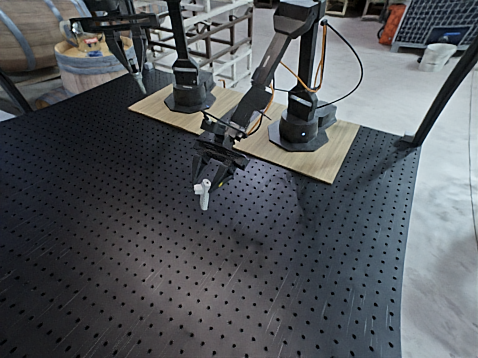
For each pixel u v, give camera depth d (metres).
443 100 0.861
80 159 0.900
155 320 0.539
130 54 1.843
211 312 0.548
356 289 0.585
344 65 3.565
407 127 2.477
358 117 2.606
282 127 0.945
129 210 0.740
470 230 1.671
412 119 2.577
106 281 0.597
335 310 0.554
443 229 1.664
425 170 2.048
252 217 0.722
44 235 0.686
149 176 0.840
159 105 1.154
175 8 0.924
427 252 1.548
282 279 0.606
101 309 0.557
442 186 1.927
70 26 1.806
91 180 0.827
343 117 2.606
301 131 0.913
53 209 0.745
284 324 0.533
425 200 1.828
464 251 1.569
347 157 0.912
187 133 1.015
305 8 0.649
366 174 0.850
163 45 2.709
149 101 1.180
